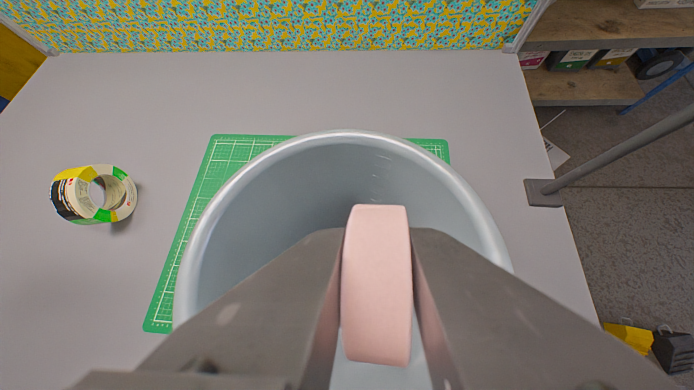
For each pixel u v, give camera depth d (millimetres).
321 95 632
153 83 692
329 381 62
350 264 83
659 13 1113
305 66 680
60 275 481
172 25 665
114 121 642
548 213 468
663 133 284
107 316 444
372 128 578
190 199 528
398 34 642
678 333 980
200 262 205
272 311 57
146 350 417
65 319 446
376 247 85
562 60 1420
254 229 278
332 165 282
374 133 241
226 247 238
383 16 602
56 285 473
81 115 659
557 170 1382
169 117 635
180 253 480
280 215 315
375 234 89
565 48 1117
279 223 323
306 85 650
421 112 588
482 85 610
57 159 601
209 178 547
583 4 1173
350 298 80
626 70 1470
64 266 488
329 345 63
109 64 740
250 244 278
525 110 571
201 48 726
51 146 620
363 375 264
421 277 71
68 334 435
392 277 79
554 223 460
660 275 1134
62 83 718
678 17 1095
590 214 1269
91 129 635
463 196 210
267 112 620
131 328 433
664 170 1341
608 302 1103
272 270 74
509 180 501
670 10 1117
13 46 1218
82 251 498
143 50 747
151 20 656
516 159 520
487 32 620
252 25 648
